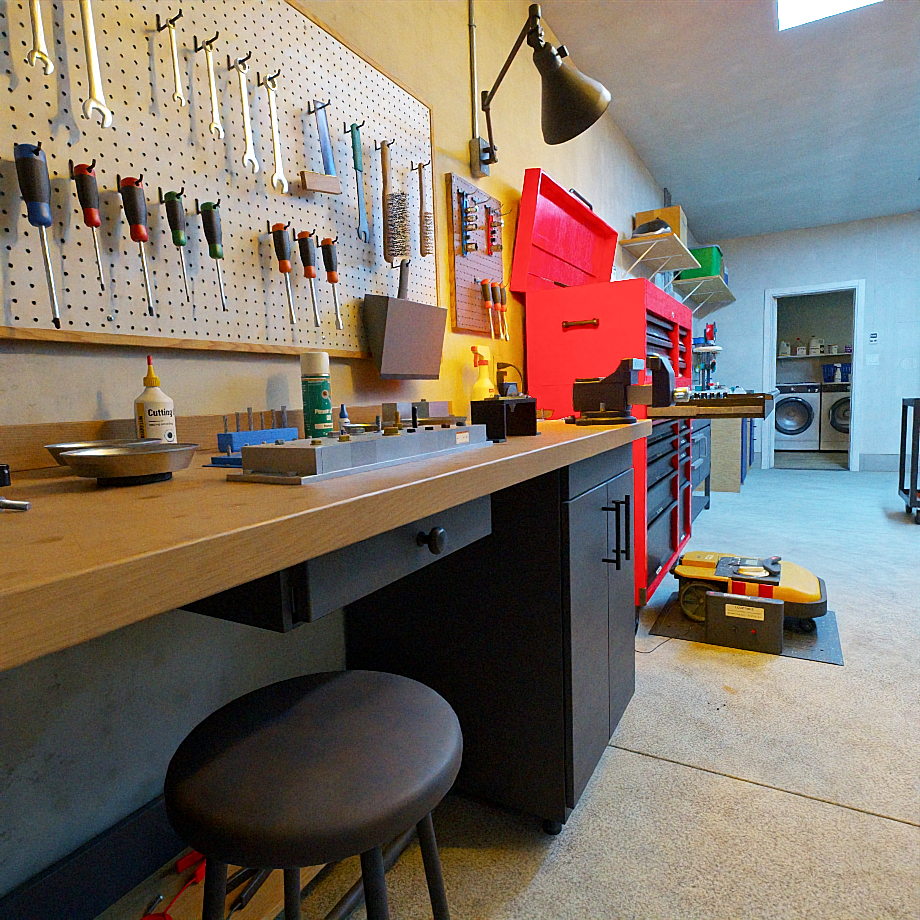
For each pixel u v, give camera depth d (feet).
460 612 4.508
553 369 7.786
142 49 3.403
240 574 1.433
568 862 4.180
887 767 5.074
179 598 1.291
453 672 4.602
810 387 27.297
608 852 4.257
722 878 3.996
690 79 10.760
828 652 7.227
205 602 2.028
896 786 4.834
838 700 6.165
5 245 2.835
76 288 3.118
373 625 4.950
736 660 7.141
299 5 4.438
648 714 6.033
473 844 4.379
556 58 4.328
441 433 2.920
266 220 4.222
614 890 3.933
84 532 1.434
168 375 3.675
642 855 4.218
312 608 1.866
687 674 6.839
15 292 2.875
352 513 1.793
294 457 2.206
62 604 1.083
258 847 1.729
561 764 4.228
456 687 4.604
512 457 2.811
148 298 3.275
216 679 4.031
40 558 1.199
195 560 1.323
